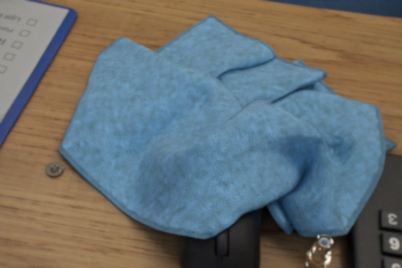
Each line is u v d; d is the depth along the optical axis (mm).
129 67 498
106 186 447
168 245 422
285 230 418
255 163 402
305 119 484
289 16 578
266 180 402
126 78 489
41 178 453
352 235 416
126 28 559
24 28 547
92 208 438
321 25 572
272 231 432
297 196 420
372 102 513
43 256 413
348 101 492
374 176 438
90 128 464
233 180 396
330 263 418
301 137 409
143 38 552
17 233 424
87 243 420
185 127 457
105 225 430
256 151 404
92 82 494
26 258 412
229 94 466
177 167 404
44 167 459
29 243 419
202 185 398
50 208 437
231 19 573
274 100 481
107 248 419
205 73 478
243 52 522
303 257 420
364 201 428
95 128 465
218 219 387
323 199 400
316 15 580
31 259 412
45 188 447
